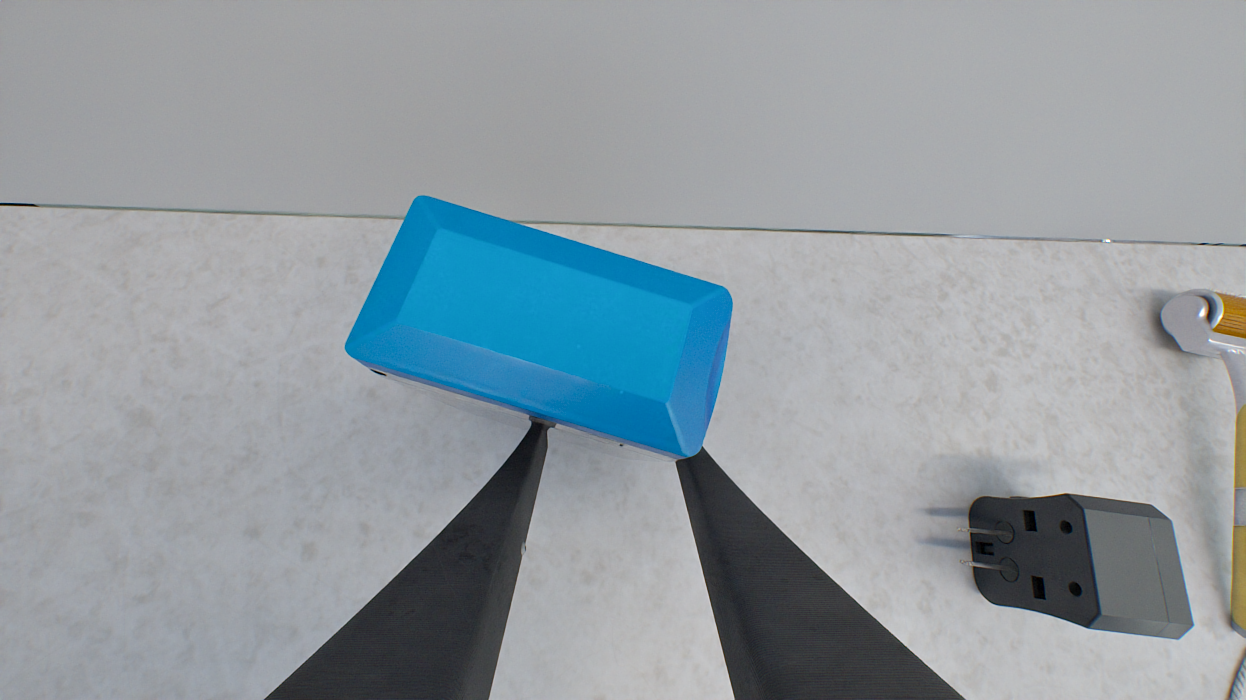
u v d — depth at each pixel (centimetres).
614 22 13.8
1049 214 23.5
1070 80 16.0
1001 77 15.8
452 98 16.3
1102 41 14.6
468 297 10.4
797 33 14.2
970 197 22.1
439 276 10.4
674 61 15.1
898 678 6.2
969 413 22.5
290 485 19.2
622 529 19.8
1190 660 20.1
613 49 14.6
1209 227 24.9
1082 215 23.6
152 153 18.6
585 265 11.0
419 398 20.6
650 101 16.6
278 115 16.9
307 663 6.5
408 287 10.3
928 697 5.9
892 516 20.8
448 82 15.7
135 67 15.0
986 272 24.8
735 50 14.7
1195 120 17.7
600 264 11.1
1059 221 24.1
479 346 10.1
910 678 6.2
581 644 18.5
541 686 18.0
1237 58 15.2
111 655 17.2
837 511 20.7
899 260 24.5
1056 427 22.6
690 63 15.1
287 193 21.1
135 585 17.8
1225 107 17.2
